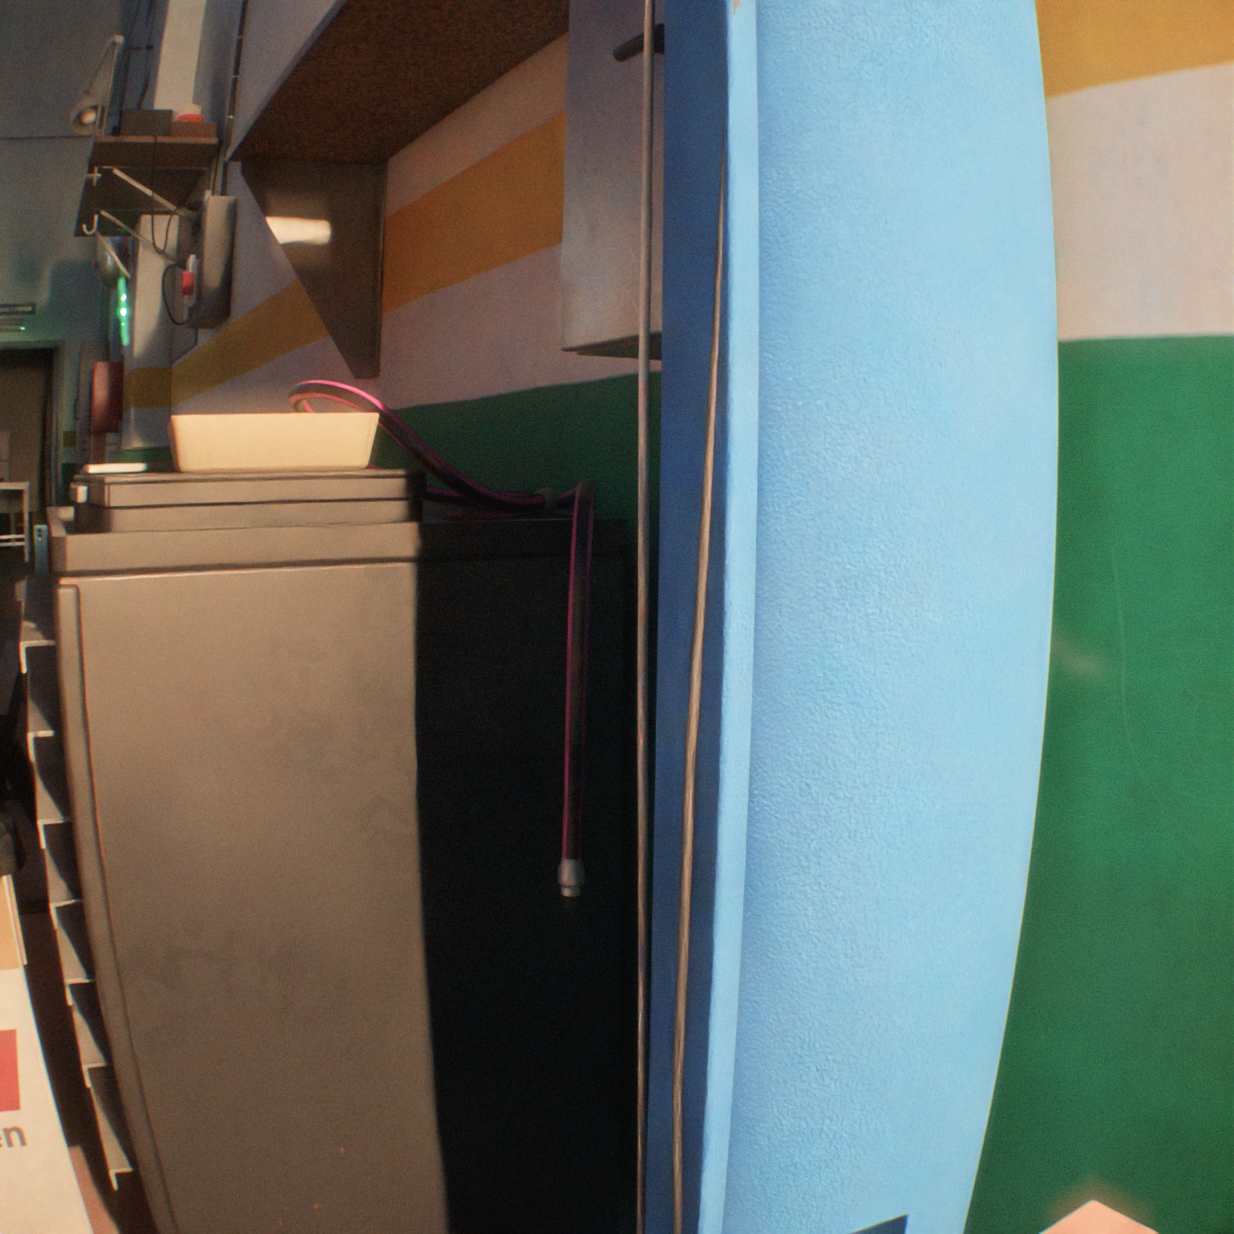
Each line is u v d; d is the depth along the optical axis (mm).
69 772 727
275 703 808
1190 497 533
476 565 879
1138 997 563
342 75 1195
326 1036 852
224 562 774
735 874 526
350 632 833
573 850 891
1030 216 496
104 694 740
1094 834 597
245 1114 819
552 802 937
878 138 467
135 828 759
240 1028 813
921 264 474
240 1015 812
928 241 473
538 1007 951
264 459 845
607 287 797
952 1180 557
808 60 470
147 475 762
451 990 906
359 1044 867
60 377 9130
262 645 799
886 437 484
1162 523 550
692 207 512
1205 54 480
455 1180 927
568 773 881
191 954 788
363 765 849
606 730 955
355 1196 876
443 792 885
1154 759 560
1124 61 529
